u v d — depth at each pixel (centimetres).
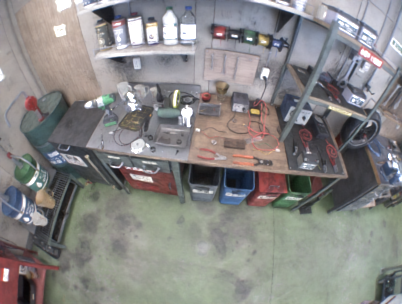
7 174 89.2
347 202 123.5
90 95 133.1
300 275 116.8
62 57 96.1
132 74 114.6
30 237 110.3
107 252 127.2
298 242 137.5
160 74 113.9
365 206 139.9
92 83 121.5
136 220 149.0
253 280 119.0
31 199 109.8
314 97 69.1
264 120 110.3
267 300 105.7
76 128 107.7
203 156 92.1
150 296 107.9
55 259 110.0
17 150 103.3
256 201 148.3
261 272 123.1
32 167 105.1
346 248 125.0
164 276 120.5
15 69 79.4
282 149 96.8
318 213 154.1
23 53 81.3
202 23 80.2
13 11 40.1
